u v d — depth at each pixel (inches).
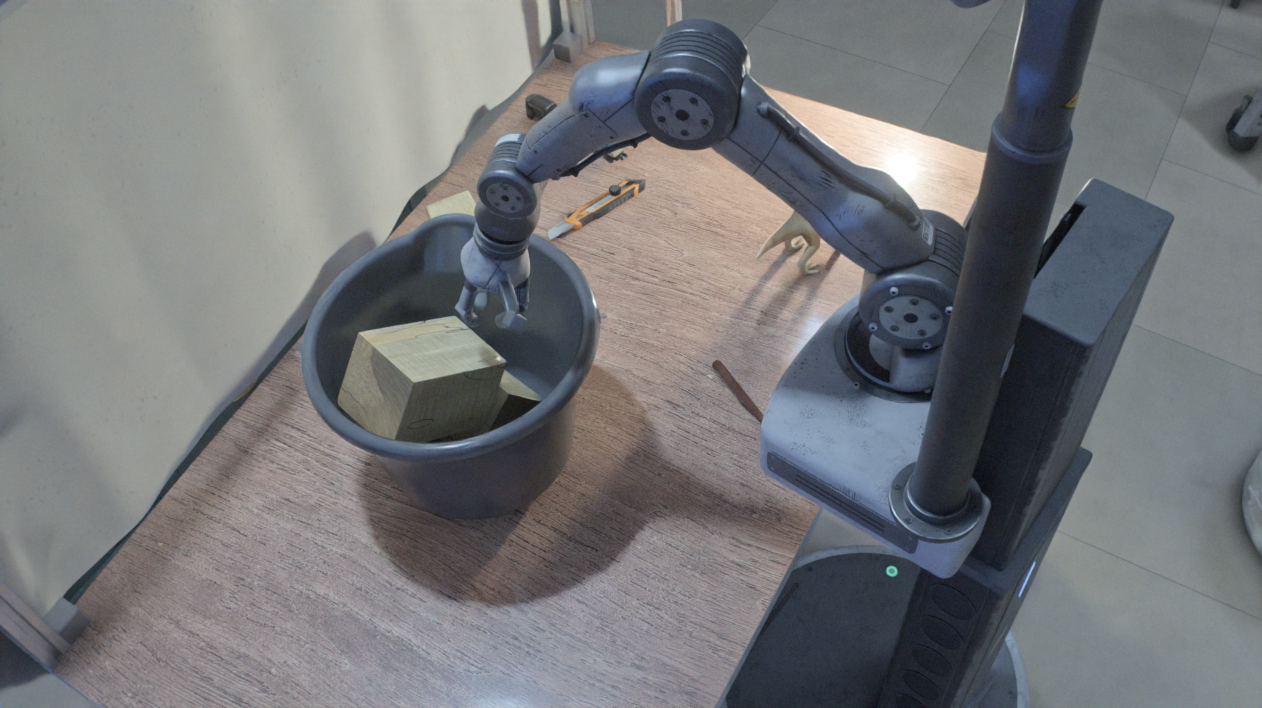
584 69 39.17
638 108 37.78
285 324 63.13
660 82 36.65
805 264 64.08
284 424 60.42
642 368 61.40
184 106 50.41
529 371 60.53
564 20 77.27
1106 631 81.54
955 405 35.72
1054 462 41.86
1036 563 52.22
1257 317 98.61
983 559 46.41
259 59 54.21
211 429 89.17
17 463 49.08
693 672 50.81
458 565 54.74
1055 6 24.20
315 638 52.70
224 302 57.90
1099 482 89.29
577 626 52.49
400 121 66.55
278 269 60.81
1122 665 79.83
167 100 49.43
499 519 56.19
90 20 44.09
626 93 38.10
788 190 39.82
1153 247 36.71
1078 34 24.51
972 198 67.94
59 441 50.62
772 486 56.50
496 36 71.96
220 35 50.65
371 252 54.33
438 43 66.29
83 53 44.44
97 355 51.09
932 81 120.41
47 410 49.28
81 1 43.32
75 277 48.26
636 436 58.75
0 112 41.59
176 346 56.18
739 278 64.93
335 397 51.77
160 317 54.43
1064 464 46.20
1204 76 119.56
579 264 66.26
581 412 59.86
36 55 42.37
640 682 50.66
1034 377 37.10
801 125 39.15
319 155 60.95
